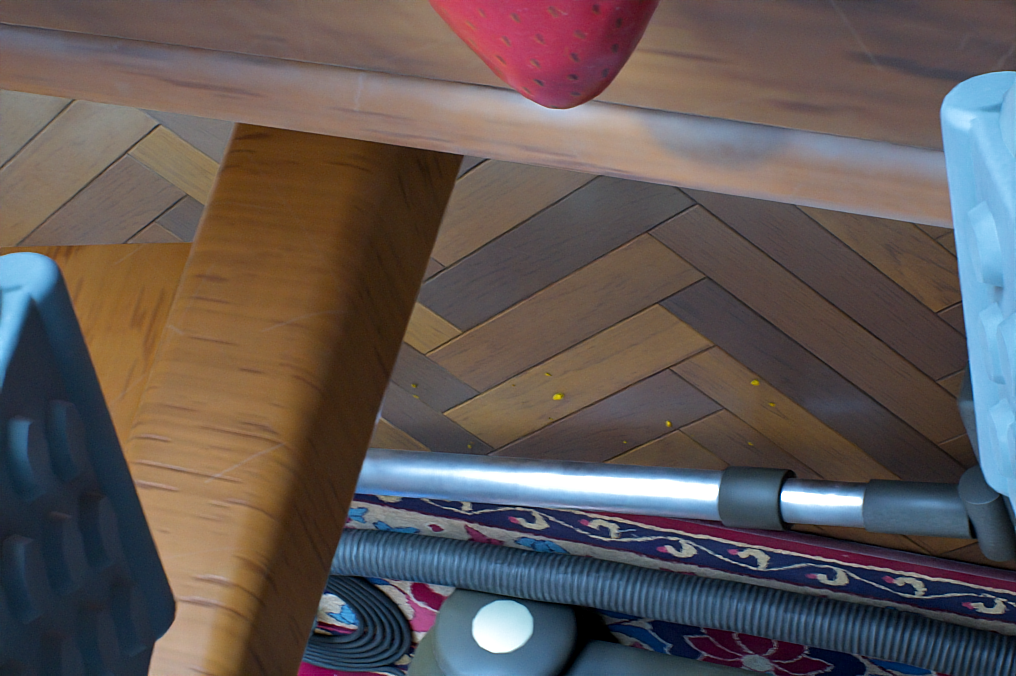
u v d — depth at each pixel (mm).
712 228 1466
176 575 305
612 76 163
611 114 203
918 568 1706
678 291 1534
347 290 318
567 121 205
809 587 1776
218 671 299
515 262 1562
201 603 302
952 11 179
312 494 315
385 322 331
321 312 316
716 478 1641
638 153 205
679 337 1573
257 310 318
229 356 316
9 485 80
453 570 1858
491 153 212
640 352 1602
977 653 1725
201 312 319
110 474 90
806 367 1556
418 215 337
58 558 82
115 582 90
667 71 195
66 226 1699
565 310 1589
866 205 201
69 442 85
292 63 211
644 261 1516
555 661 1832
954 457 1588
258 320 317
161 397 316
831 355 1536
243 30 208
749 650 1888
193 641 301
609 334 1596
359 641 2088
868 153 196
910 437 1584
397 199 328
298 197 323
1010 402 85
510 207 1514
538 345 1634
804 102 192
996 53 181
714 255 1488
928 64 184
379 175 324
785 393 1588
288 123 217
